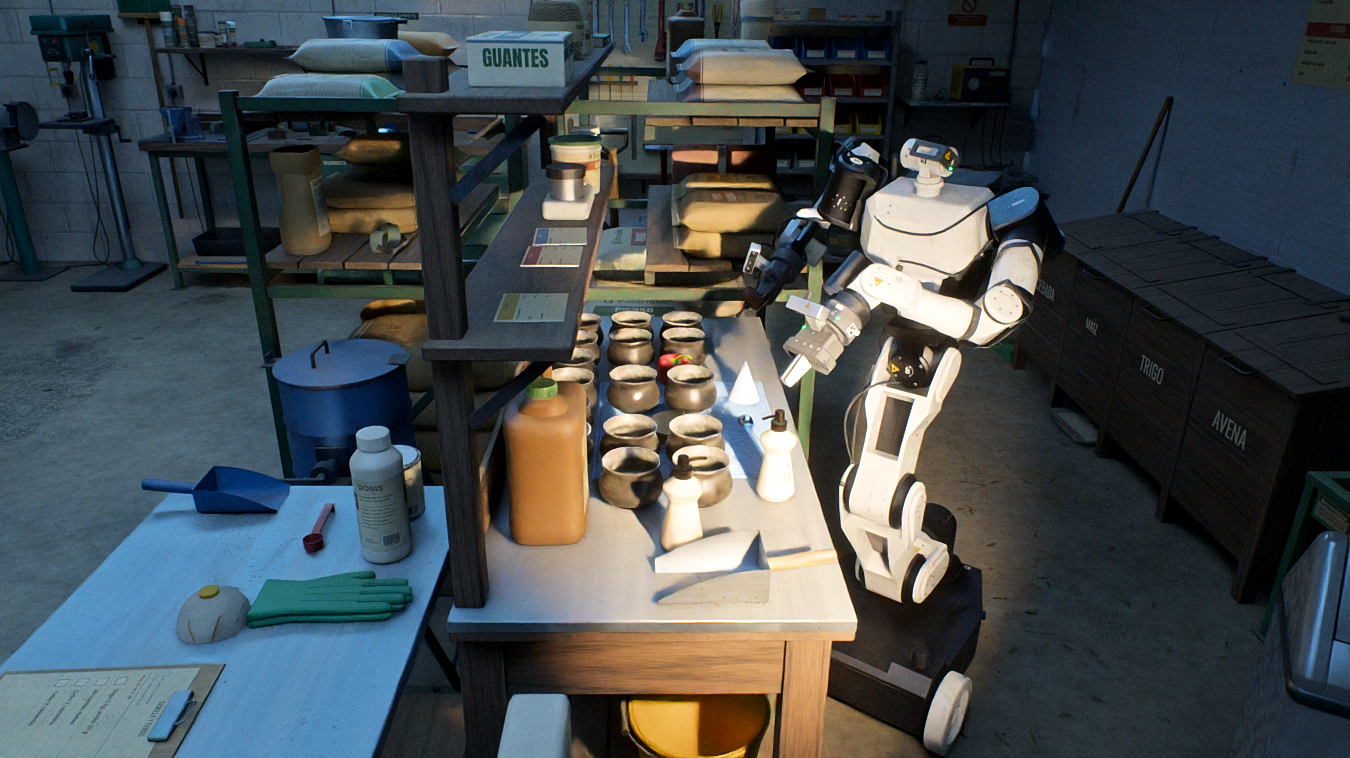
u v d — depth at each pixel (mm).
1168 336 3269
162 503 1800
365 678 1350
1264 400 2753
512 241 1734
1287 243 3599
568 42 1290
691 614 1404
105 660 1379
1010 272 1855
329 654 1398
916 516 2222
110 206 6116
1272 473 2710
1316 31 3439
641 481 1649
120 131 5932
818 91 5654
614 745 2001
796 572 1510
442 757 1888
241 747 1224
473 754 1508
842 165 2127
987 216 1990
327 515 1729
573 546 1572
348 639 1431
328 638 1432
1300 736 1633
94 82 5524
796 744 1514
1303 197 3513
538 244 1709
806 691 1472
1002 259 1888
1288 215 3596
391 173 3068
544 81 1201
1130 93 4797
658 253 2817
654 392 2038
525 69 1194
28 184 6050
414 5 5679
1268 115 3716
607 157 6012
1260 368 2761
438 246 1190
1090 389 3852
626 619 1390
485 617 1390
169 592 1536
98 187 6067
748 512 1683
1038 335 4376
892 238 2055
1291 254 3577
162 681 1331
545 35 1271
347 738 1242
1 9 5641
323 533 1708
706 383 2022
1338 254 3331
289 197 2664
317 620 1462
